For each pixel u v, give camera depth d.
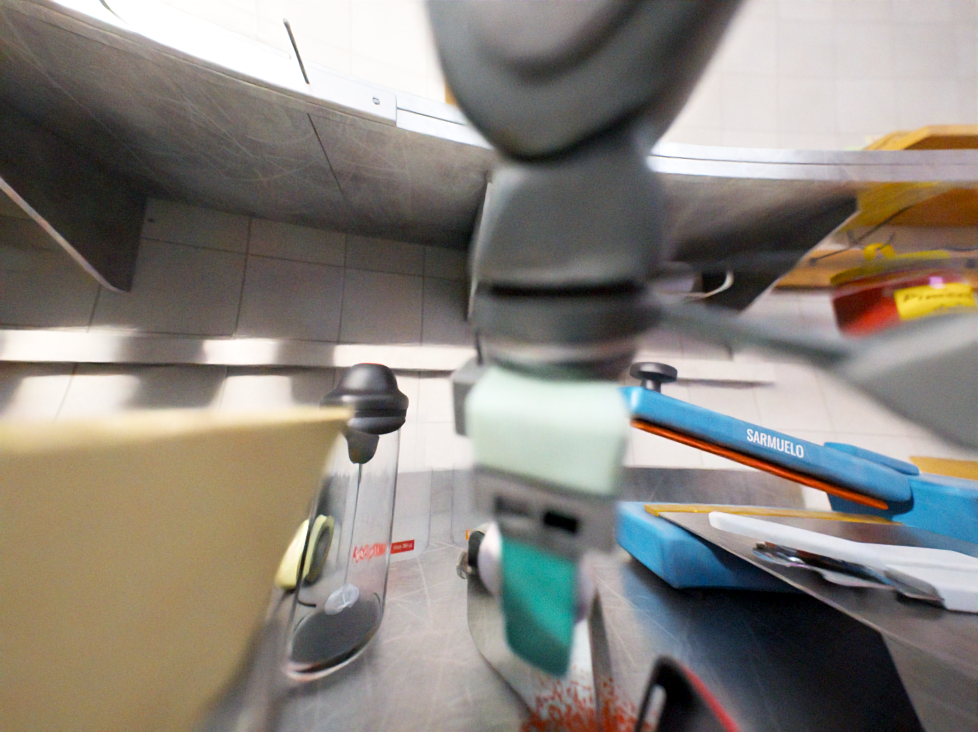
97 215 0.431
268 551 0.068
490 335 0.104
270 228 0.516
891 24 0.902
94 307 0.453
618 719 0.179
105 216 0.439
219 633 0.063
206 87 0.325
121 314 0.456
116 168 0.442
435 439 0.502
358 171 0.400
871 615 0.214
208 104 0.340
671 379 0.367
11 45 0.324
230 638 0.066
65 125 0.391
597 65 0.060
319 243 0.527
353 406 0.240
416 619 0.259
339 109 0.303
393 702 0.200
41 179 0.389
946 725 0.192
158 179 0.451
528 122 0.067
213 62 0.282
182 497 0.051
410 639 0.240
